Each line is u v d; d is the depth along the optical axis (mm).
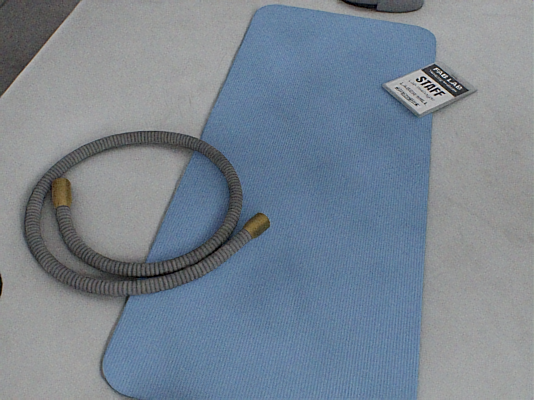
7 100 596
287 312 444
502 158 569
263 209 510
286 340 429
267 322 438
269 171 541
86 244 482
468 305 458
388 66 655
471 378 418
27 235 472
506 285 472
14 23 1965
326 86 627
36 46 1885
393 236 496
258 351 422
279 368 414
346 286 461
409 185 536
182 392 400
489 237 504
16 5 2037
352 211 513
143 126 579
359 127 586
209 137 568
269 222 486
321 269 471
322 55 664
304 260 476
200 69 643
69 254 475
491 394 411
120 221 499
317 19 712
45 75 626
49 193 517
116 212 506
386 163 554
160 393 399
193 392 400
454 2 758
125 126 578
